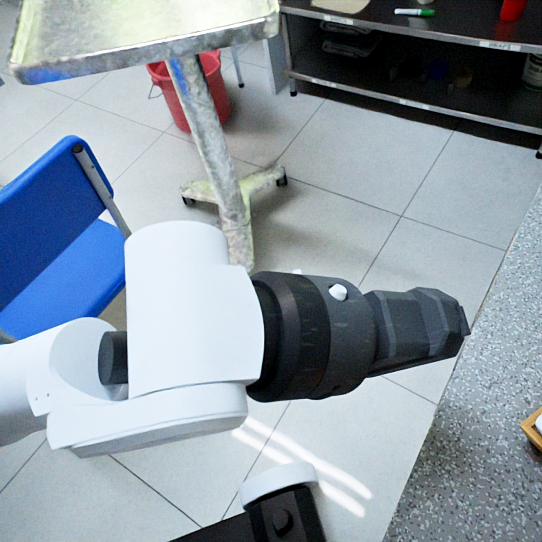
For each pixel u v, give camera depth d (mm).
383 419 1334
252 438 1358
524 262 571
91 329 321
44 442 1449
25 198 860
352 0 1798
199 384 246
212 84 2006
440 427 480
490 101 1790
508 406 483
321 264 1660
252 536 1074
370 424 1331
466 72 1850
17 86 2588
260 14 870
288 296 287
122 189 2031
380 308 334
